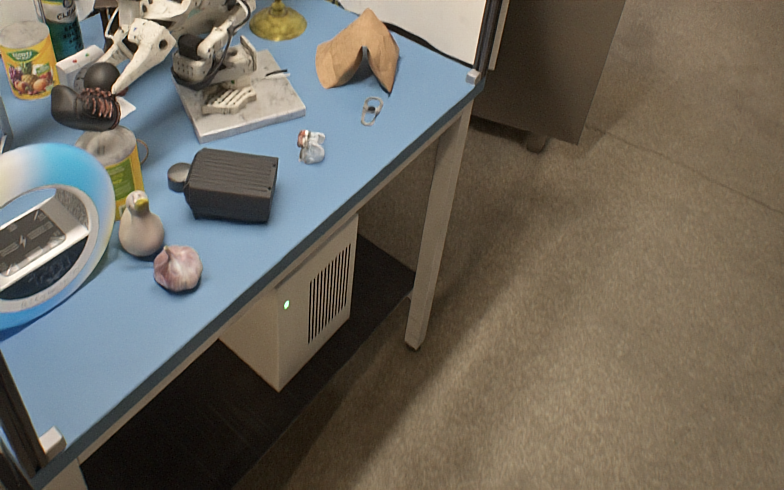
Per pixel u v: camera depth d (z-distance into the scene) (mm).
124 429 1244
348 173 979
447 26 1198
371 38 1106
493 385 1568
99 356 745
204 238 878
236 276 833
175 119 1062
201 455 1211
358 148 1021
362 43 1086
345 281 1341
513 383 1573
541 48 1964
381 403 1527
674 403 1546
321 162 995
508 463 1432
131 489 1164
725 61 2641
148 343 759
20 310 752
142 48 857
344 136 1041
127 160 855
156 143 1017
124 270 835
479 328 1684
